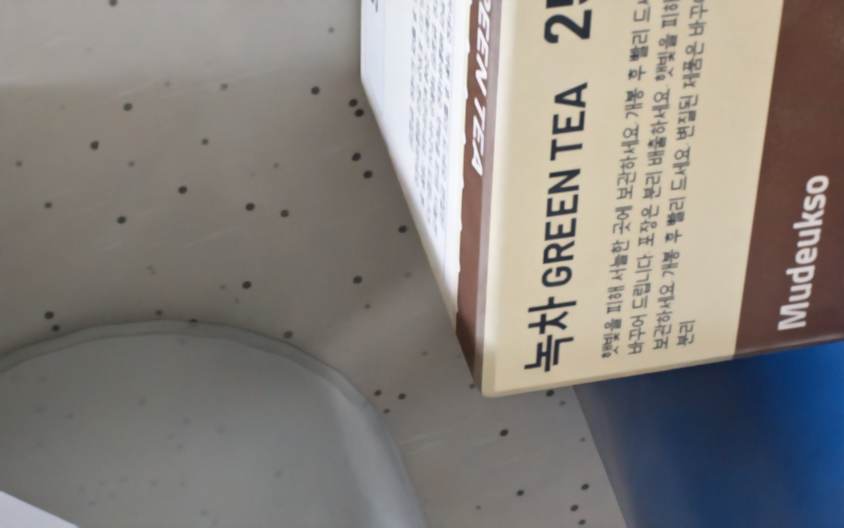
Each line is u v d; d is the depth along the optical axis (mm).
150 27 312
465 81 262
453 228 278
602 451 336
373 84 315
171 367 349
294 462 367
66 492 359
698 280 274
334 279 347
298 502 373
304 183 335
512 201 260
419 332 357
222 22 315
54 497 359
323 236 341
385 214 342
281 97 325
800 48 257
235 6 314
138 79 317
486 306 269
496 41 248
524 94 251
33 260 330
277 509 372
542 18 246
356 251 345
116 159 324
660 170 263
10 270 331
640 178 263
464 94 264
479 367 276
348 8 318
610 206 264
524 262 266
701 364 309
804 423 292
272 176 332
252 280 343
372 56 313
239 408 357
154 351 346
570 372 278
